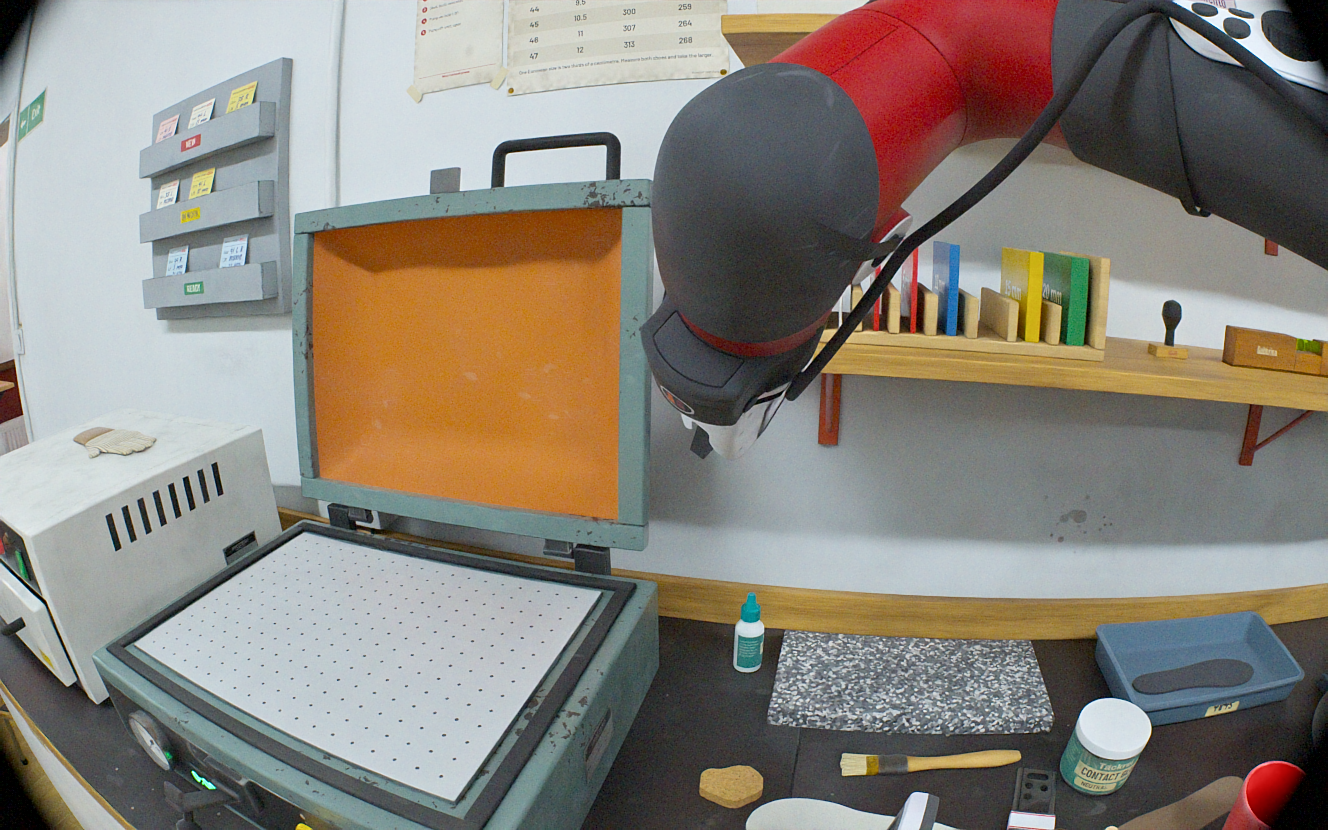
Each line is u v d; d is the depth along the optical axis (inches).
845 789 22.89
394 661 22.58
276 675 20.71
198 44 36.89
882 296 27.56
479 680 21.93
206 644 21.72
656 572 37.33
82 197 45.08
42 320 52.42
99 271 46.16
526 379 32.65
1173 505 28.38
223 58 36.54
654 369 13.30
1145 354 23.21
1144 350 24.12
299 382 33.01
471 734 19.10
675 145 9.22
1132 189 25.35
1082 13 7.40
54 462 28.28
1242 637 25.89
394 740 18.39
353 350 34.63
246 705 18.71
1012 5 8.59
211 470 31.90
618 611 26.75
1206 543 28.13
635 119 31.14
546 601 27.35
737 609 35.04
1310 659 21.75
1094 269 21.14
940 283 24.72
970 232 28.43
